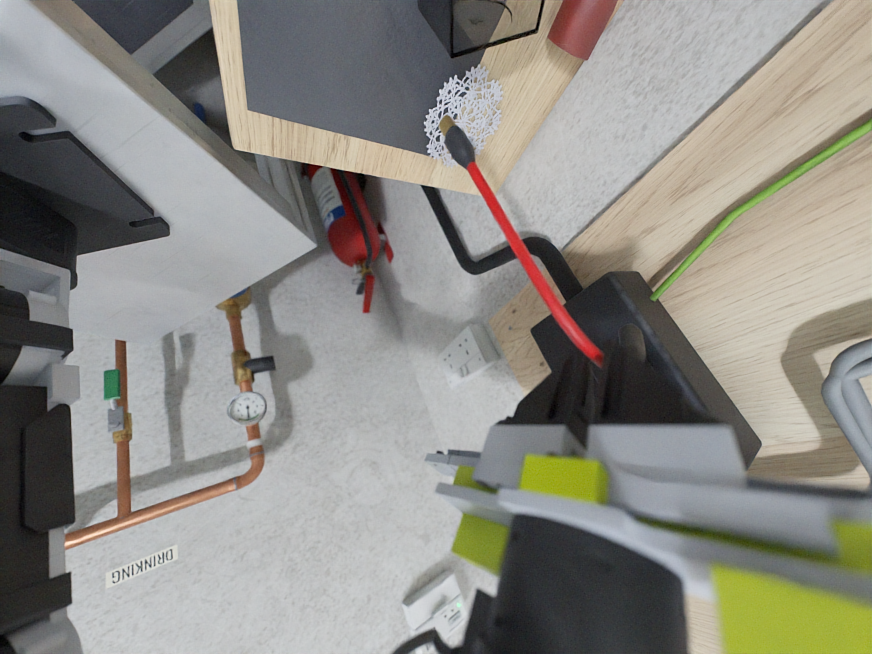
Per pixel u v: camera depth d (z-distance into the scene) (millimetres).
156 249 335
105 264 328
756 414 253
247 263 401
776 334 236
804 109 208
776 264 230
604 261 339
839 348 211
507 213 469
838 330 211
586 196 361
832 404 196
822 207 208
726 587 65
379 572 591
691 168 263
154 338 467
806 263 218
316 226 936
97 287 350
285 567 532
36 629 146
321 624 519
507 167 434
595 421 120
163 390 571
